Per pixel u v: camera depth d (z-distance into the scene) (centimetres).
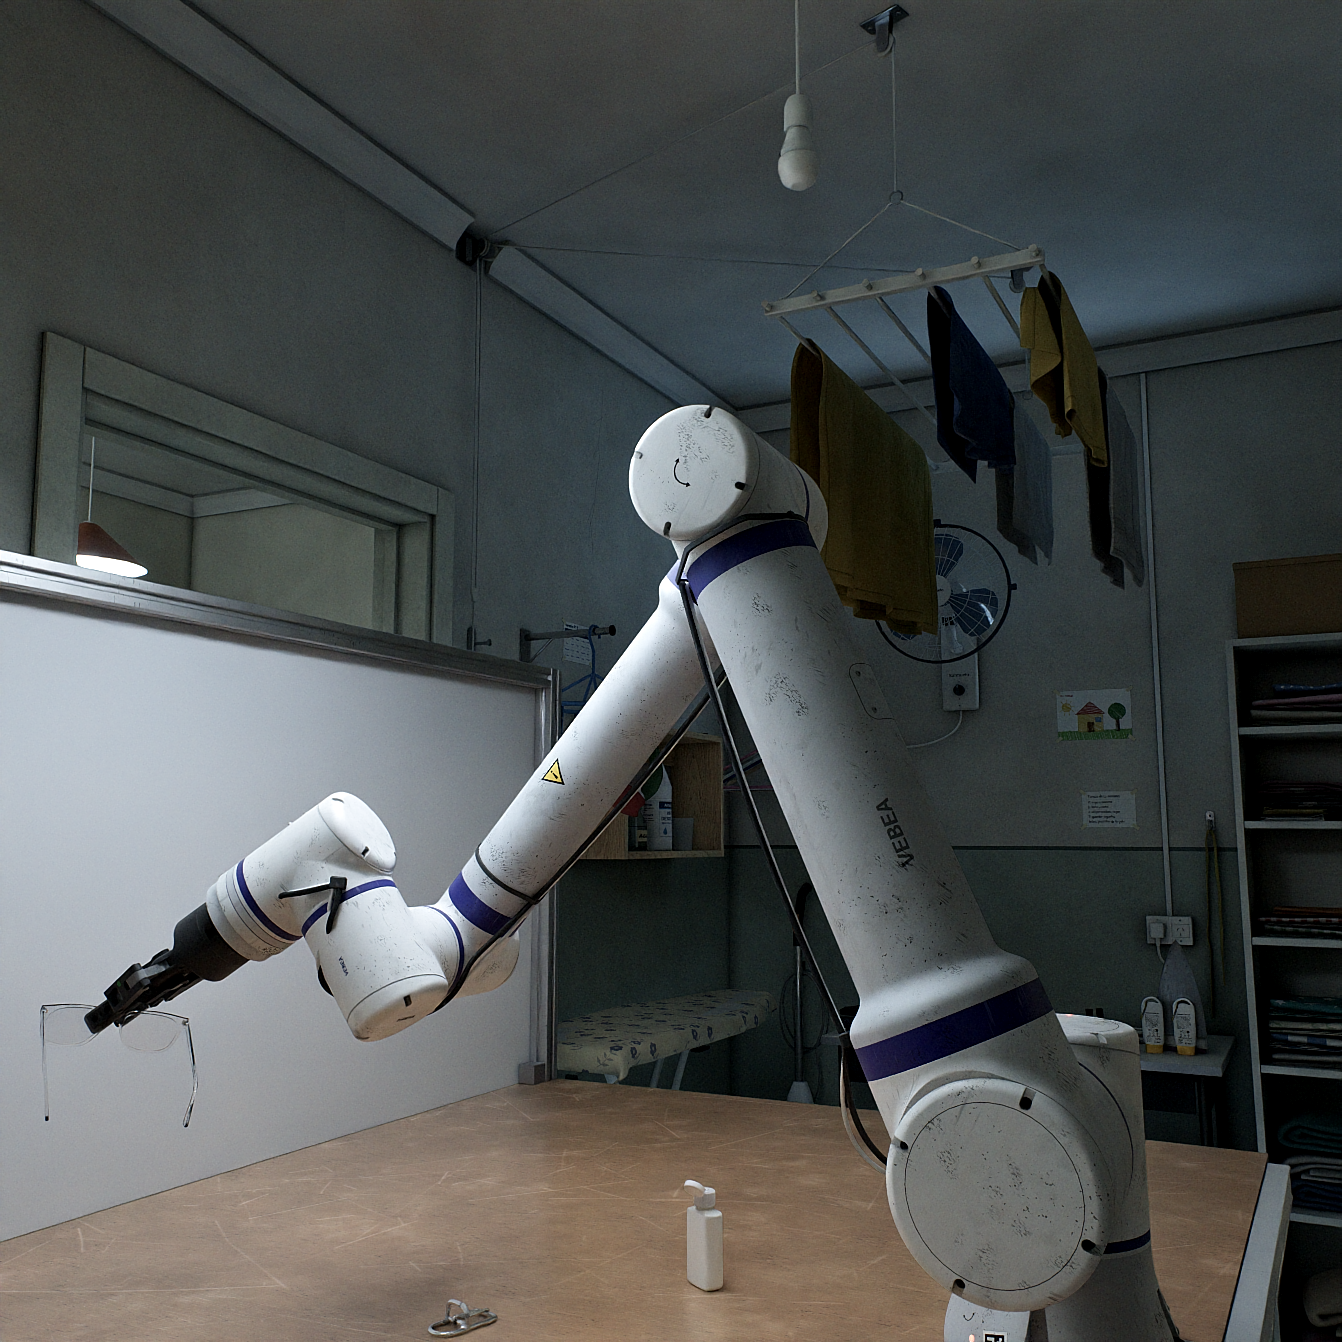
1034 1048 95.6
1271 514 368.3
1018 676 394.7
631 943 367.0
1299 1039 322.4
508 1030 246.0
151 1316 129.1
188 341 233.5
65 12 215.3
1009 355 394.5
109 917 168.8
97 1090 166.0
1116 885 375.1
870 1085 101.2
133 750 173.6
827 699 104.8
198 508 558.6
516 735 254.2
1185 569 376.8
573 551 350.8
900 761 104.8
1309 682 357.3
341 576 521.6
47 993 160.4
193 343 234.6
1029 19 234.7
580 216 306.4
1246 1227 158.4
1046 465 307.5
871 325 371.1
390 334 285.4
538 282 335.2
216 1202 168.6
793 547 109.6
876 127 268.9
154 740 176.7
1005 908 388.4
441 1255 146.4
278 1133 192.7
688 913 400.8
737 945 425.8
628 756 130.5
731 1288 135.5
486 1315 127.8
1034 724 390.8
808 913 416.1
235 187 246.5
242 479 254.8
